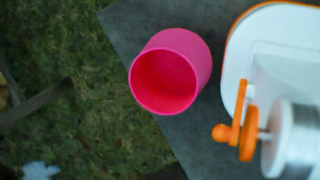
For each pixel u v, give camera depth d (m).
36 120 1.116
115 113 0.982
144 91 0.245
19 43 0.989
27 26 0.949
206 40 0.273
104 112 0.995
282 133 0.111
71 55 0.942
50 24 0.918
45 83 1.025
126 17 0.288
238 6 0.252
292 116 0.112
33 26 0.942
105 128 1.022
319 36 0.198
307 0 0.231
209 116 0.304
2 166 1.308
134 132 0.991
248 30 0.213
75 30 0.897
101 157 1.078
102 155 1.081
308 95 0.133
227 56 0.226
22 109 0.743
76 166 1.153
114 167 1.088
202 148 0.323
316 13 0.192
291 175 0.113
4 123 0.674
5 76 0.773
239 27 0.214
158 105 0.239
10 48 1.012
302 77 0.154
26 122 1.133
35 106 0.789
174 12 0.271
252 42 0.215
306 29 0.199
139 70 0.247
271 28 0.207
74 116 1.044
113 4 0.286
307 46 0.204
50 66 0.987
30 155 1.221
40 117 1.103
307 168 0.108
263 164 0.134
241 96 0.181
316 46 0.201
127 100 0.946
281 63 0.179
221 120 0.302
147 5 0.276
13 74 1.058
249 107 0.132
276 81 0.151
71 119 1.055
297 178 0.113
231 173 0.325
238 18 0.245
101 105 0.986
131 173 1.074
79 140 1.086
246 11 0.239
